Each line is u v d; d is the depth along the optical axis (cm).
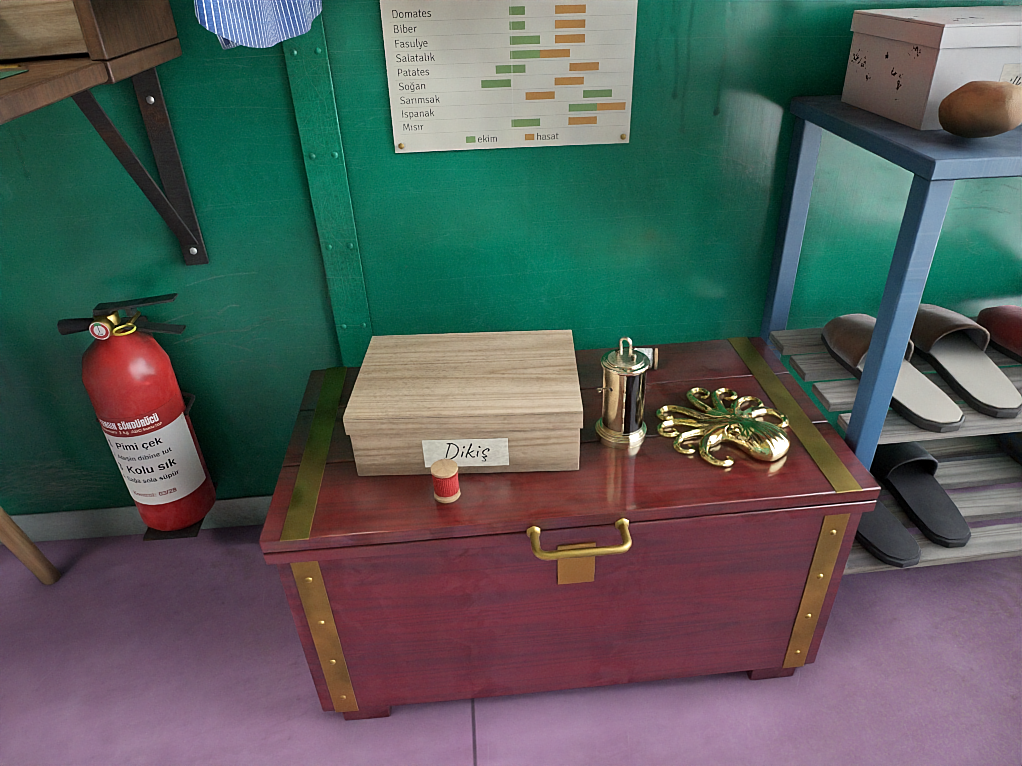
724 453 76.7
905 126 72.2
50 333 96.7
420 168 88.9
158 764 82.7
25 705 89.8
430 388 75.4
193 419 106.1
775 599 80.2
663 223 95.4
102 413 91.0
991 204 97.6
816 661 91.2
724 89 86.6
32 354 98.2
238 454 110.3
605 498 71.4
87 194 87.1
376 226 92.6
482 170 89.7
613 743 83.1
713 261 99.0
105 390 88.5
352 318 98.9
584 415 83.9
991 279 104.1
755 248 98.4
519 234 94.7
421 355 81.5
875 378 75.2
